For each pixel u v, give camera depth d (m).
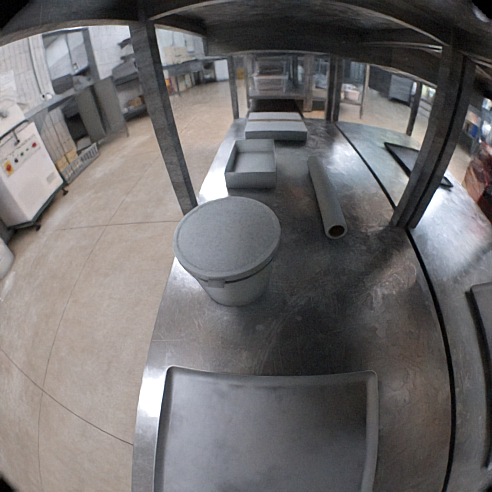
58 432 0.320
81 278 0.753
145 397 0.315
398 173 0.746
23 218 0.950
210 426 0.281
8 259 0.829
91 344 0.566
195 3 0.162
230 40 0.516
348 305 0.414
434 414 0.221
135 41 0.206
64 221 1.066
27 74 0.640
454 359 0.282
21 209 0.874
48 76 0.954
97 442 0.343
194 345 0.386
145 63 0.251
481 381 0.214
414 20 0.110
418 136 1.718
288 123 0.987
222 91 3.475
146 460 0.226
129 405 0.447
